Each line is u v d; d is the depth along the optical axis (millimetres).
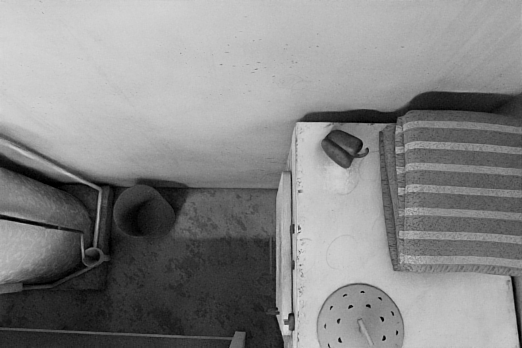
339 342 801
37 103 943
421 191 737
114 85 846
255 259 1873
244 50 704
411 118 778
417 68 759
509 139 764
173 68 771
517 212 728
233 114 1004
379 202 880
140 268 1859
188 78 812
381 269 845
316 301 828
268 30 643
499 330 816
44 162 1345
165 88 859
